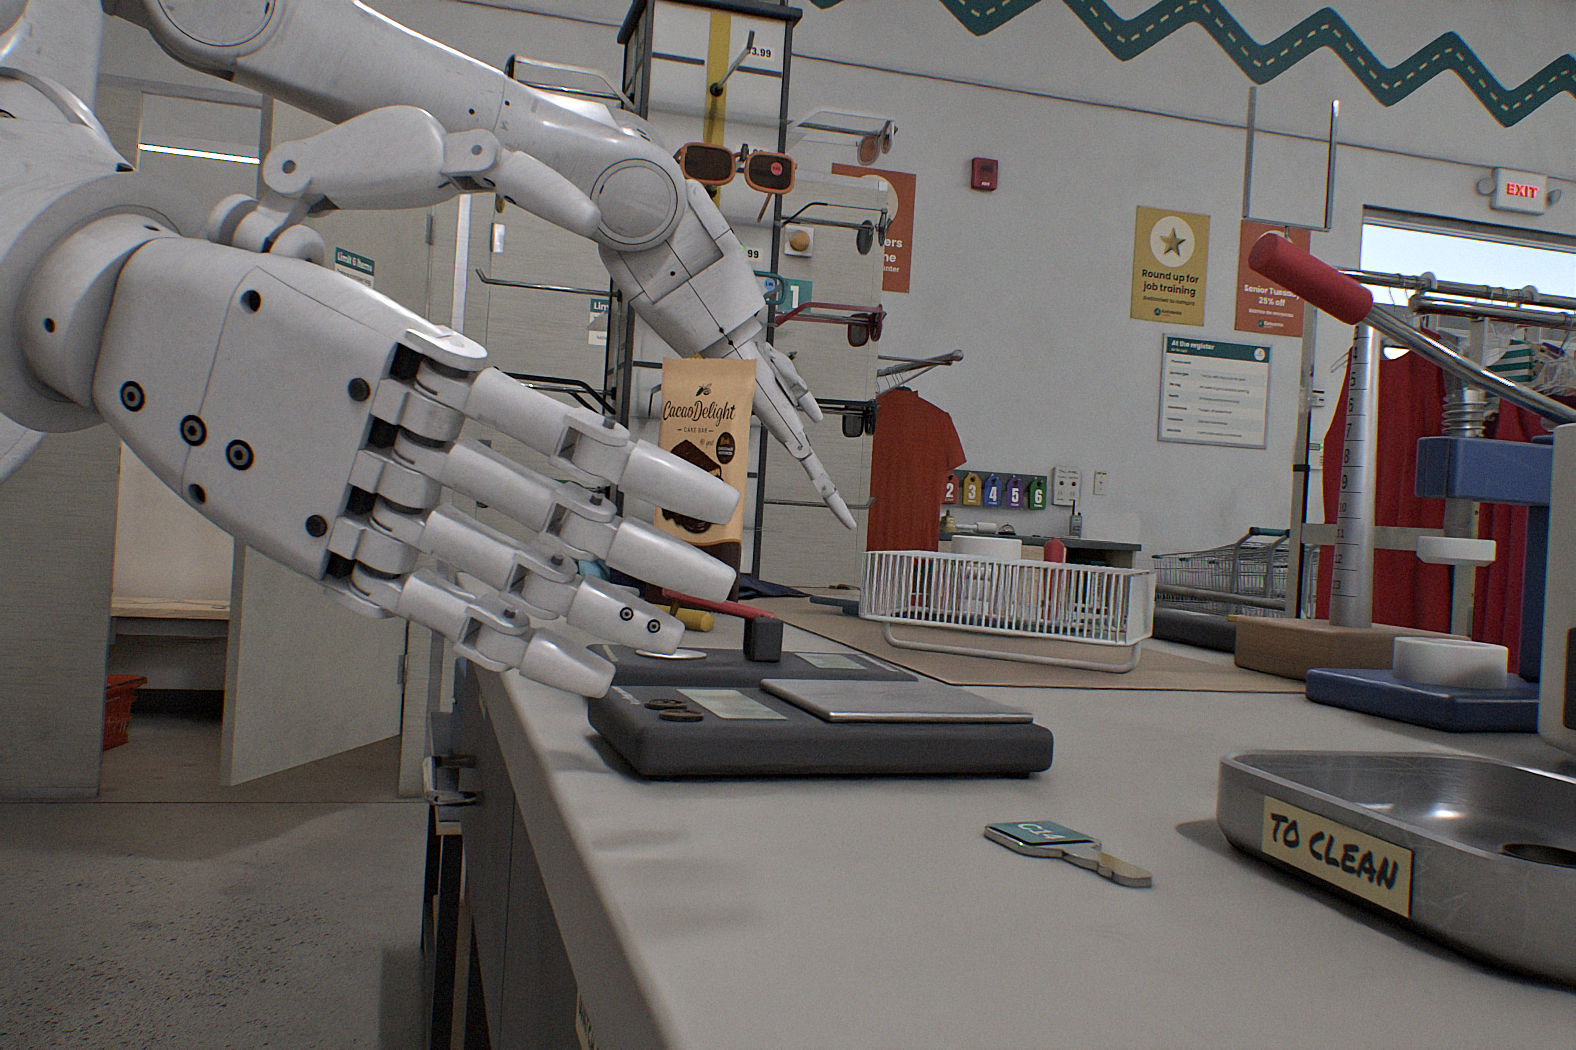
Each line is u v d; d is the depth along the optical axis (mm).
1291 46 6886
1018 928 256
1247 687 676
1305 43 6910
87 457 3972
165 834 3640
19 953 2697
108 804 3923
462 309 4270
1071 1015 213
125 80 3990
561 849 330
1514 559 2622
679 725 369
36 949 2725
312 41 873
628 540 341
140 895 3109
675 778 374
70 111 408
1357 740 527
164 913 2994
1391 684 597
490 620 354
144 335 354
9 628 3919
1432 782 361
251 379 347
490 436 4302
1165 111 6659
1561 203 7389
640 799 346
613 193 973
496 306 4302
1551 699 487
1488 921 245
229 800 4061
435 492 354
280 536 356
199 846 3545
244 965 2708
